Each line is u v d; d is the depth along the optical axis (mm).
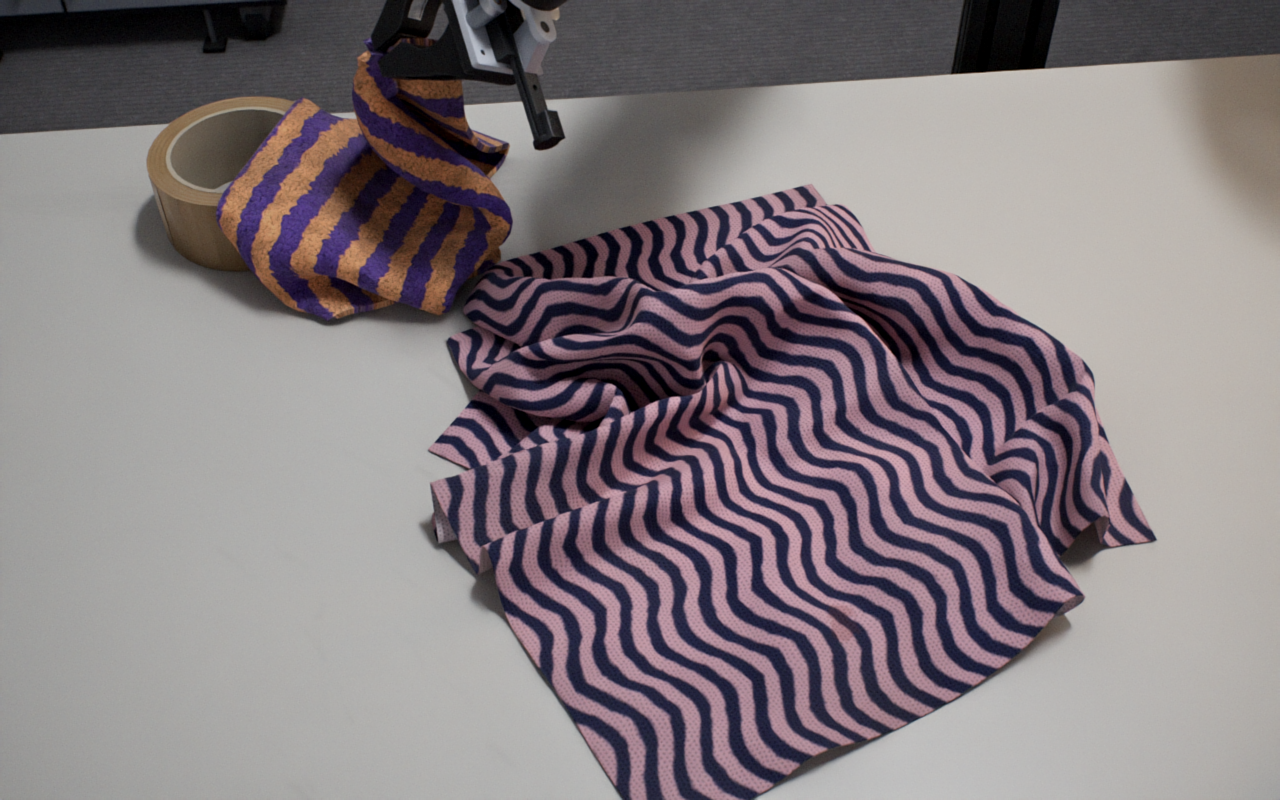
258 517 684
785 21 2343
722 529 671
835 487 684
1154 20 2323
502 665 623
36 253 824
